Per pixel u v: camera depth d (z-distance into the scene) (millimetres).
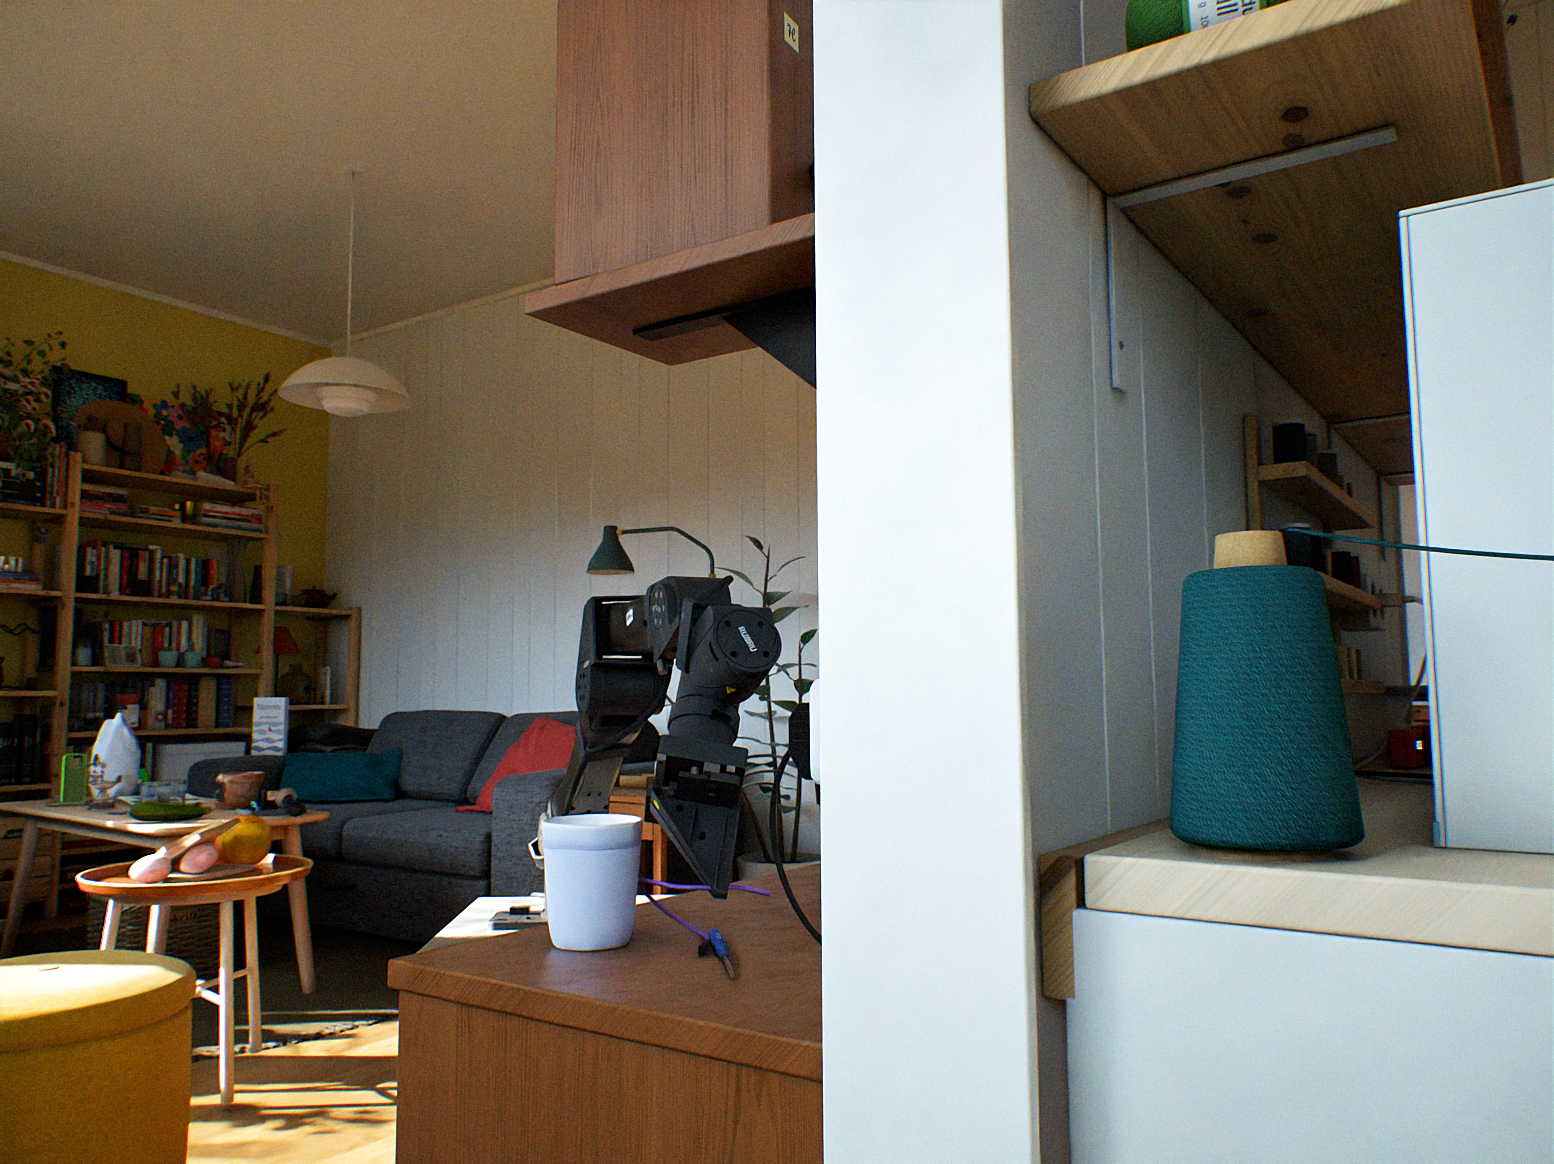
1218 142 699
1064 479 685
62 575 4544
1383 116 668
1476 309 624
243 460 5515
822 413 668
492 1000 836
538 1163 804
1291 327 1053
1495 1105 490
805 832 4091
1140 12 650
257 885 2401
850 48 677
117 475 4773
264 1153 2116
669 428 4600
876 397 648
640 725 1269
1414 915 512
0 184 4094
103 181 4074
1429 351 636
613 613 1214
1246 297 973
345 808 4163
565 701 4808
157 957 1910
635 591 4635
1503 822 599
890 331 646
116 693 4780
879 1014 617
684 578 1044
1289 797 561
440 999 874
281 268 4908
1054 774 644
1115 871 589
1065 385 696
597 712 1248
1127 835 693
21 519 4677
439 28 3153
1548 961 484
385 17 3100
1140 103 652
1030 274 660
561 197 865
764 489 4311
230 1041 2360
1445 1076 501
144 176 4037
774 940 966
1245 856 575
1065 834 652
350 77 3399
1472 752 610
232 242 4626
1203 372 963
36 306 4807
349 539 5736
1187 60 615
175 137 3758
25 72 3363
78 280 4950
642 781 3481
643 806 3184
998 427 605
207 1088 2470
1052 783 641
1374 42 592
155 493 5163
